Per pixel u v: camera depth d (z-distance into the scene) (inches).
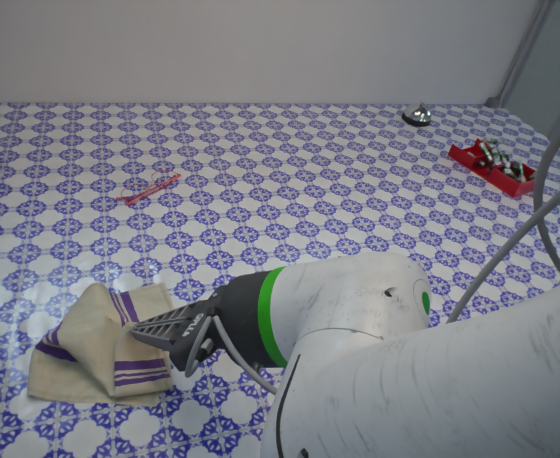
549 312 8.13
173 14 42.83
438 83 56.47
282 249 32.88
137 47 43.76
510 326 8.66
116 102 46.52
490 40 54.69
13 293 26.64
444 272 33.41
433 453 8.94
